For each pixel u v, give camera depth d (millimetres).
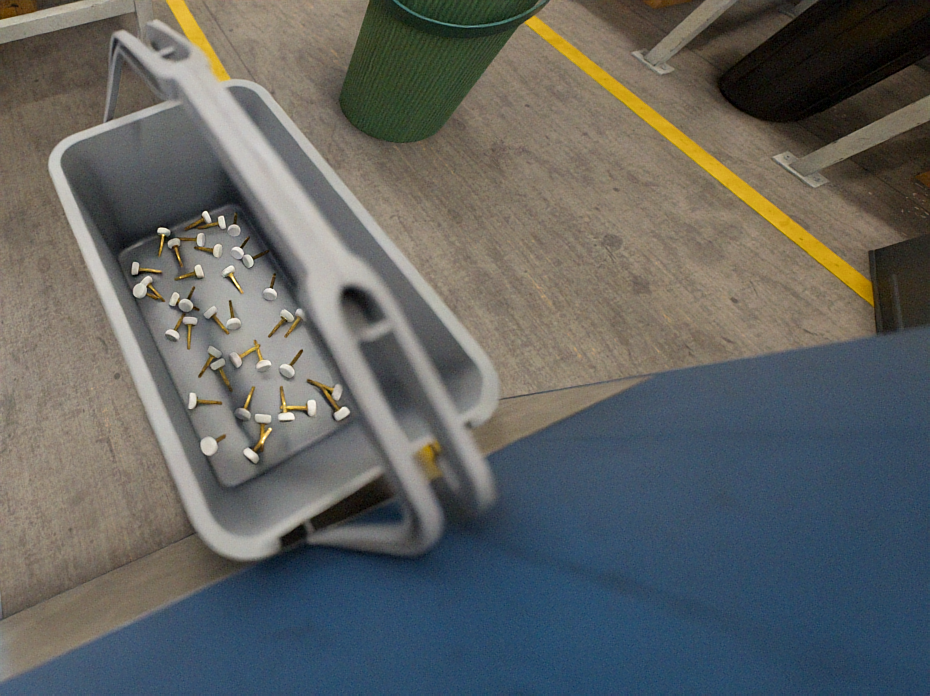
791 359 271
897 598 95
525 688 112
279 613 215
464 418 293
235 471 487
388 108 779
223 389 531
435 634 149
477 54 654
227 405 522
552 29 1005
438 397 195
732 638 102
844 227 732
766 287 683
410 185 796
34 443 597
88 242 368
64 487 570
